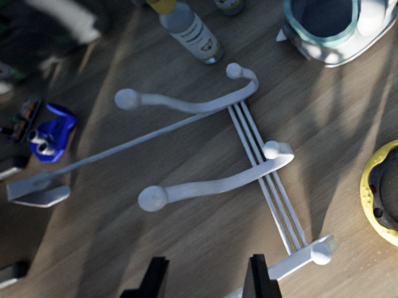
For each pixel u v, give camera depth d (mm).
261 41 326
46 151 303
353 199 257
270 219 261
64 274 273
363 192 240
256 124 294
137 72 337
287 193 267
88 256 275
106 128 318
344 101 288
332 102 290
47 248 283
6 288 276
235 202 271
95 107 330
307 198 263
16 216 300
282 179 272
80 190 299
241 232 261
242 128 295
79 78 347
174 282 256
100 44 360
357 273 237
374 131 274
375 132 273
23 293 272
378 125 275
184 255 262
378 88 287
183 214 275
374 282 234
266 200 267
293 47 317
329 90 294
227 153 288
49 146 304
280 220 260
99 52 356
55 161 314
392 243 230
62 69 355
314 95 295
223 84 315
